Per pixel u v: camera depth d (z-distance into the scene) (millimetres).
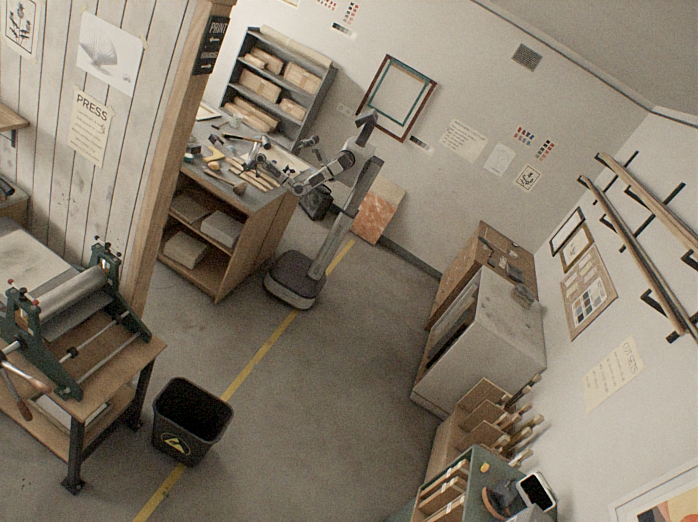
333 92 4455
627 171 3066
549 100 3768
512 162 4126
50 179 1791
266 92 4572
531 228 4325
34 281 1600
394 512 2492
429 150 4367
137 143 1534
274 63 4390
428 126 4271
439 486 2074
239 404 2619
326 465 2555
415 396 3278
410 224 4781
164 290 3035
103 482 1922
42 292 1586
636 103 3475
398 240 4911
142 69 1395
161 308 2902
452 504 1835
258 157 2698
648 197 2367
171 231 3393
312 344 3299
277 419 2659
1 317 1437
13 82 1634
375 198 4717
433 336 3893
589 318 2617
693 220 2149
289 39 4250
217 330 2986
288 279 3380
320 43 4278
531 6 2609
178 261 3167
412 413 3199
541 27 3302
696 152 2476
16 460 1816
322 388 3013
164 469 2108
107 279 1730
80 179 1720
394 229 4872
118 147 1574
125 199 1671
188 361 2686
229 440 2404
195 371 2654
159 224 1743
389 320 3957
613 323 2348
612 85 3494
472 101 4021
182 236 3253
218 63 4748
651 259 2331
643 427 1684
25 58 1557
